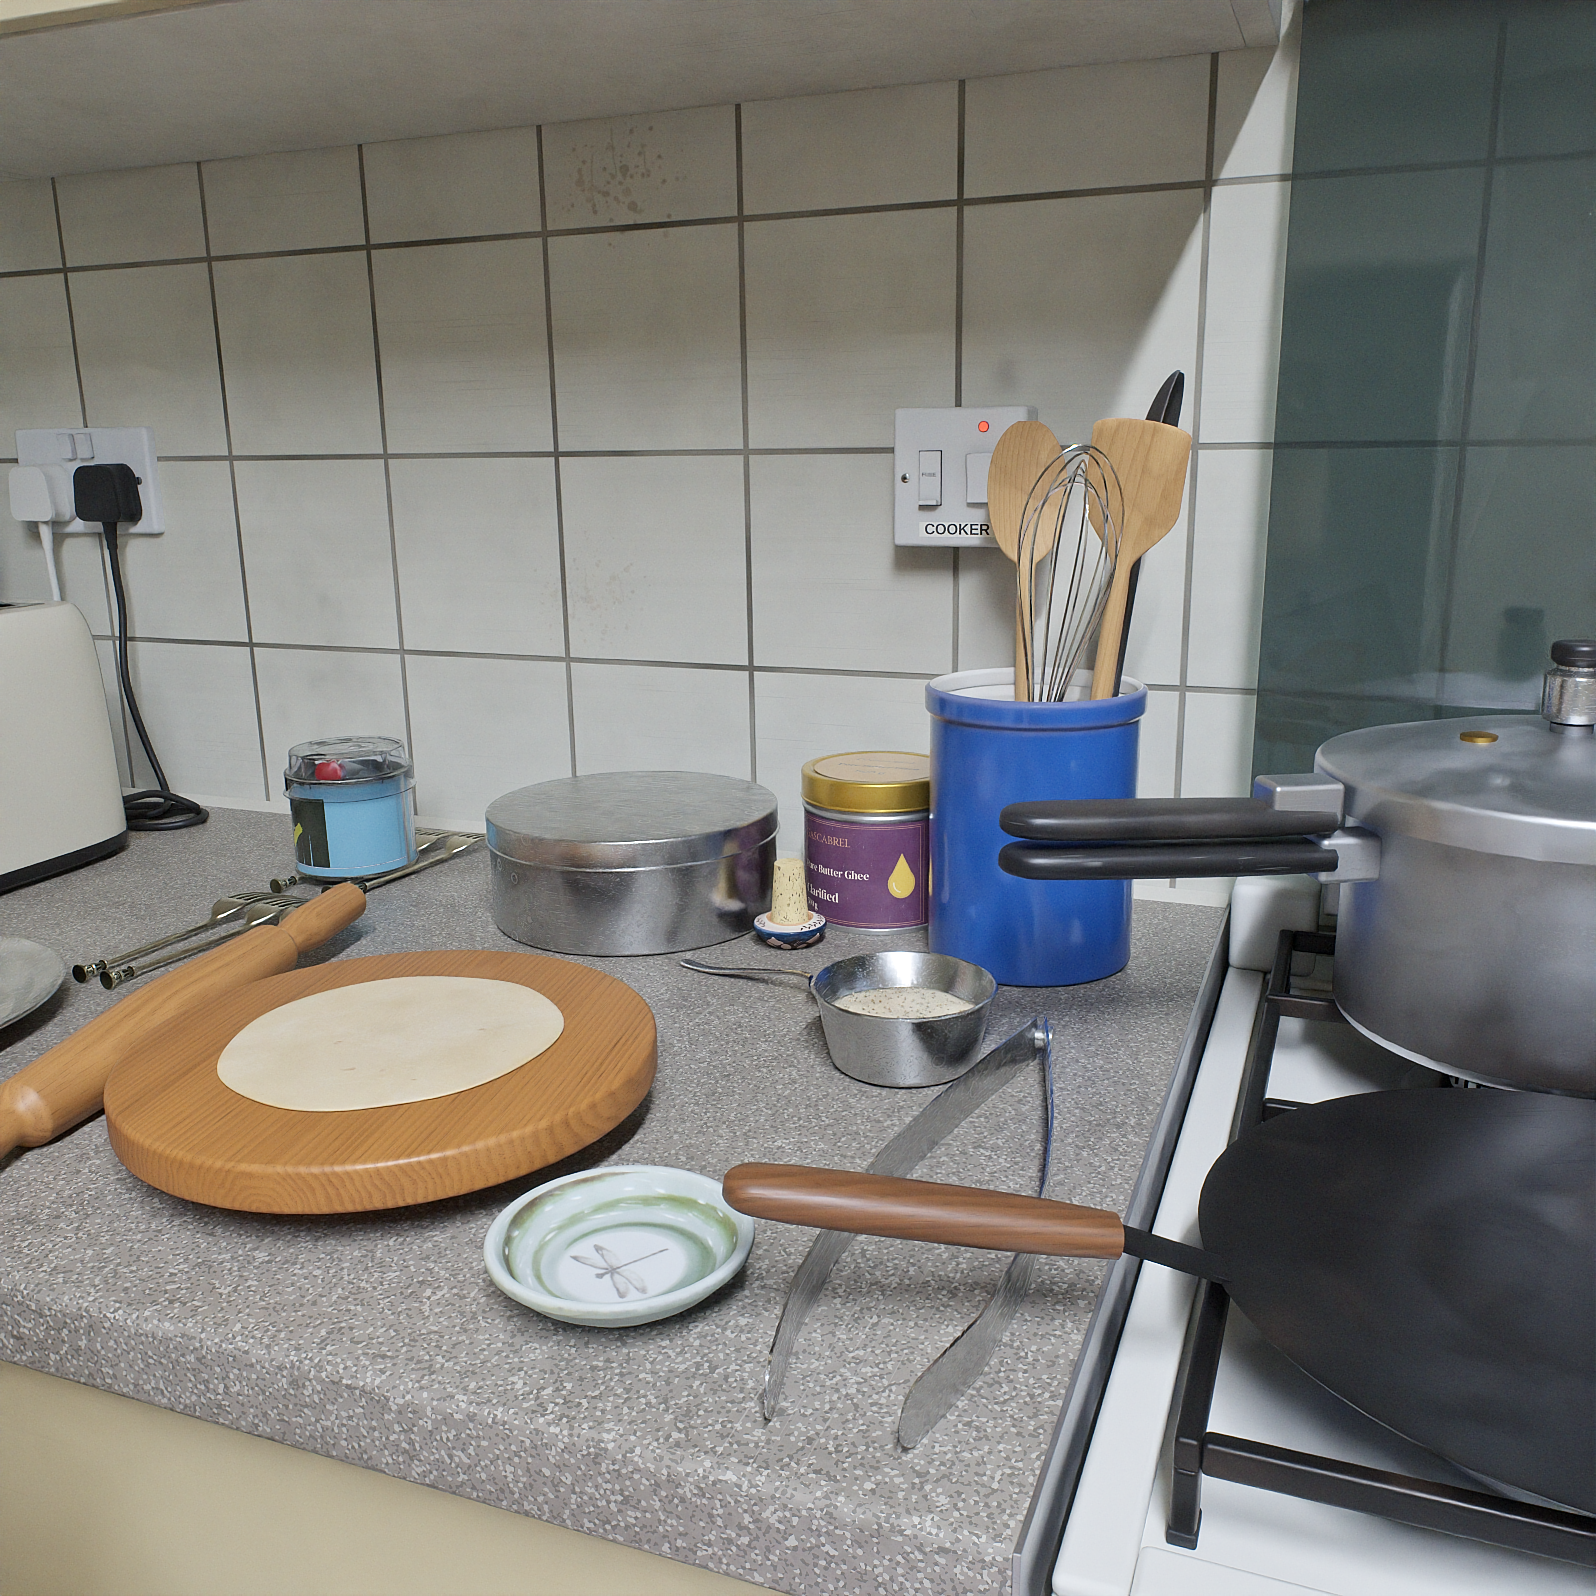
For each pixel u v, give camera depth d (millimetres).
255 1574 545
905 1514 407
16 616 984
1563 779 599
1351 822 684
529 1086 589
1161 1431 467
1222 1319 475
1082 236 870
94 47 778
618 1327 493
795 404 961
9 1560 602
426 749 1139
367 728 1156
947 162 889
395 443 1084
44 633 1002
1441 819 600
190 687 1214
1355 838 650
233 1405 496
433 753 1138
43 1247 549
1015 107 867
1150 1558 413
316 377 1096
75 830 1032
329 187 1053
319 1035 639
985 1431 440
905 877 876
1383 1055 761
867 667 986
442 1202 578
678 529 1014
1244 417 860
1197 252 849
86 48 780
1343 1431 475
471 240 1021
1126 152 850
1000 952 792
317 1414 482
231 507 1154
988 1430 440
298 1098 577
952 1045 666
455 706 1119
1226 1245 490
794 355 954
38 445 1202
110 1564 577
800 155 921
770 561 994
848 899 882
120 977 815
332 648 1150
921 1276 522
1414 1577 414
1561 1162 553
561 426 1029
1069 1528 425
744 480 987
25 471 1182
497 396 1042
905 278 915
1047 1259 532
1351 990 685
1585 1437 399
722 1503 426
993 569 938
